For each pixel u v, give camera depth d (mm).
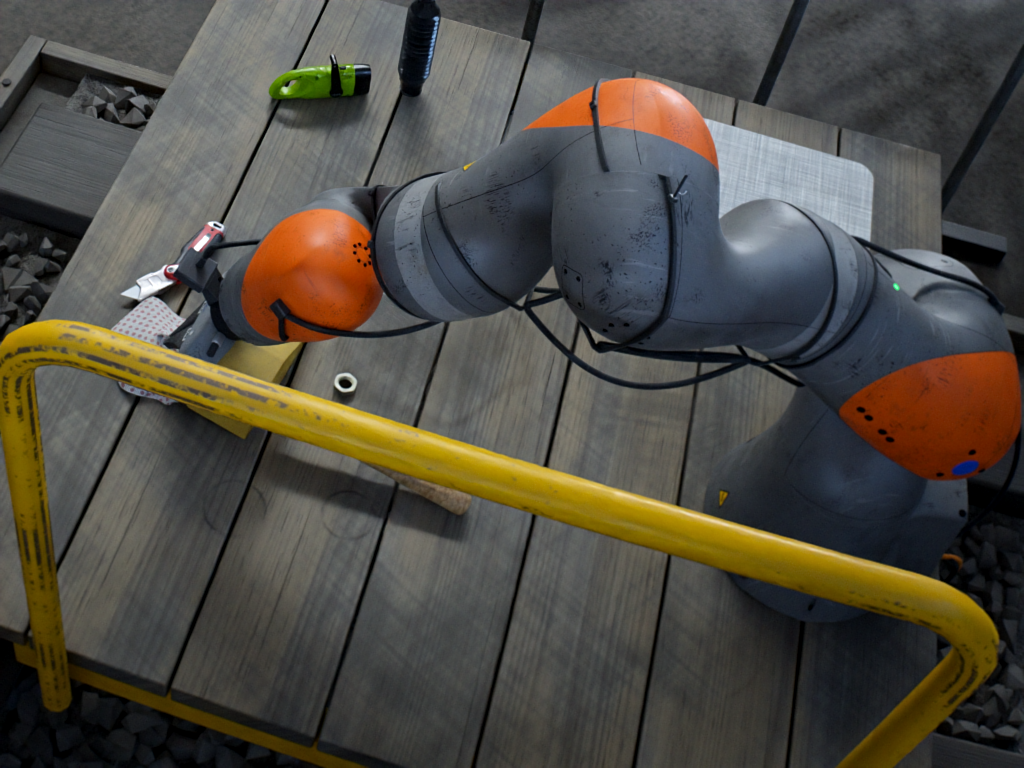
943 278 1341
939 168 2071
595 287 1117
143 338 1699
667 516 923
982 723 1903
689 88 2149
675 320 1113
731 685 1467
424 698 1433
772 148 2067
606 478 1646
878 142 2100
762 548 910
